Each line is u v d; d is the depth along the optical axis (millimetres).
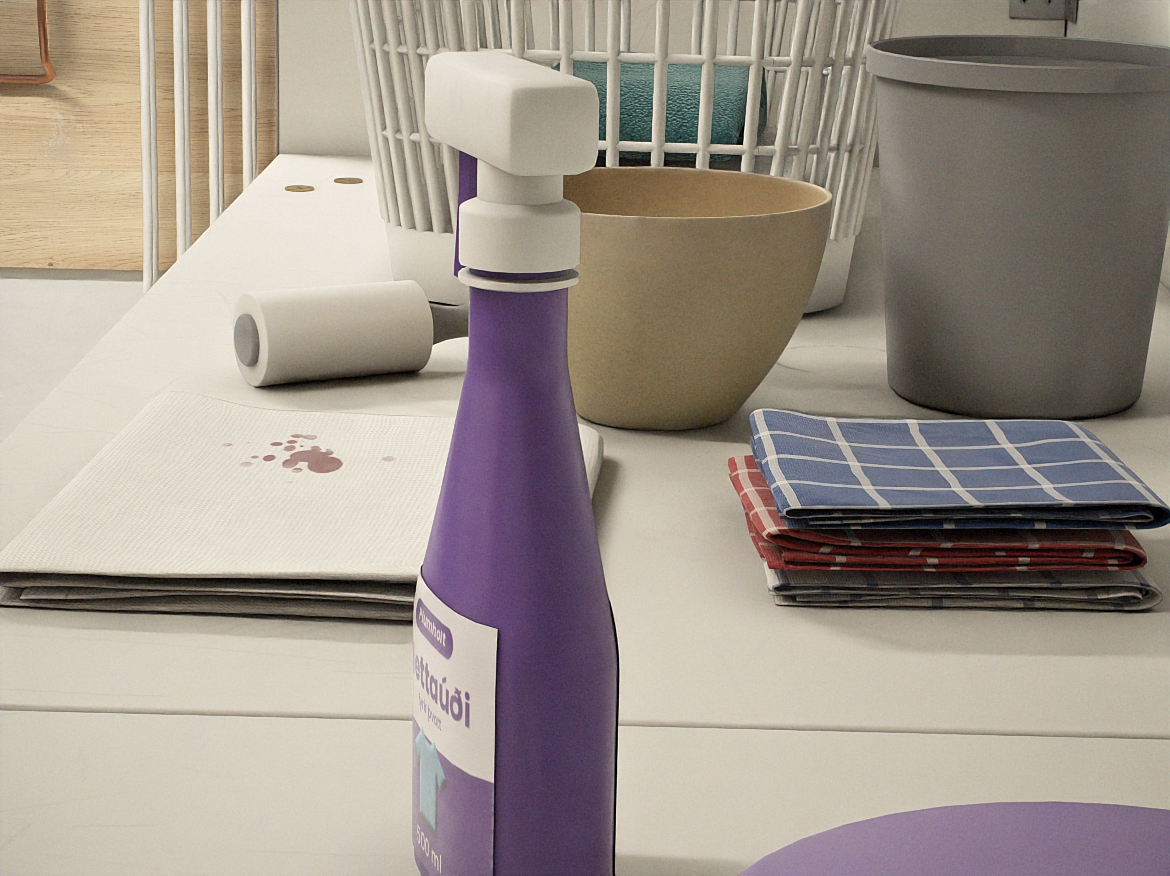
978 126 1361
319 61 2346
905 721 946
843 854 174
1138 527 1076
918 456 1161
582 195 1456
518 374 731
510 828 733
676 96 1825
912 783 887
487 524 730
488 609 727
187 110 4319
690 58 1597
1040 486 1106
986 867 173
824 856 174
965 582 1077
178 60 4243
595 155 707
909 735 932
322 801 861
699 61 1597
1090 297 1385
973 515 1069
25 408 4513
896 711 957
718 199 1458
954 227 1385
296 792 868
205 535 1111
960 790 882
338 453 1259
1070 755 916
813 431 1186
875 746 921
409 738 919
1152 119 1369
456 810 746
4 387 4504
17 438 1325
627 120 1811
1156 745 928
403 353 1467
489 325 731
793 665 1005
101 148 4387
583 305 1318
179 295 1702
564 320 737
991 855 175
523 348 730
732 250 1301
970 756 913
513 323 728
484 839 737
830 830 179
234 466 1222
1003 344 1392
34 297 4466
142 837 828
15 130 4382
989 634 1047
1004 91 1350
